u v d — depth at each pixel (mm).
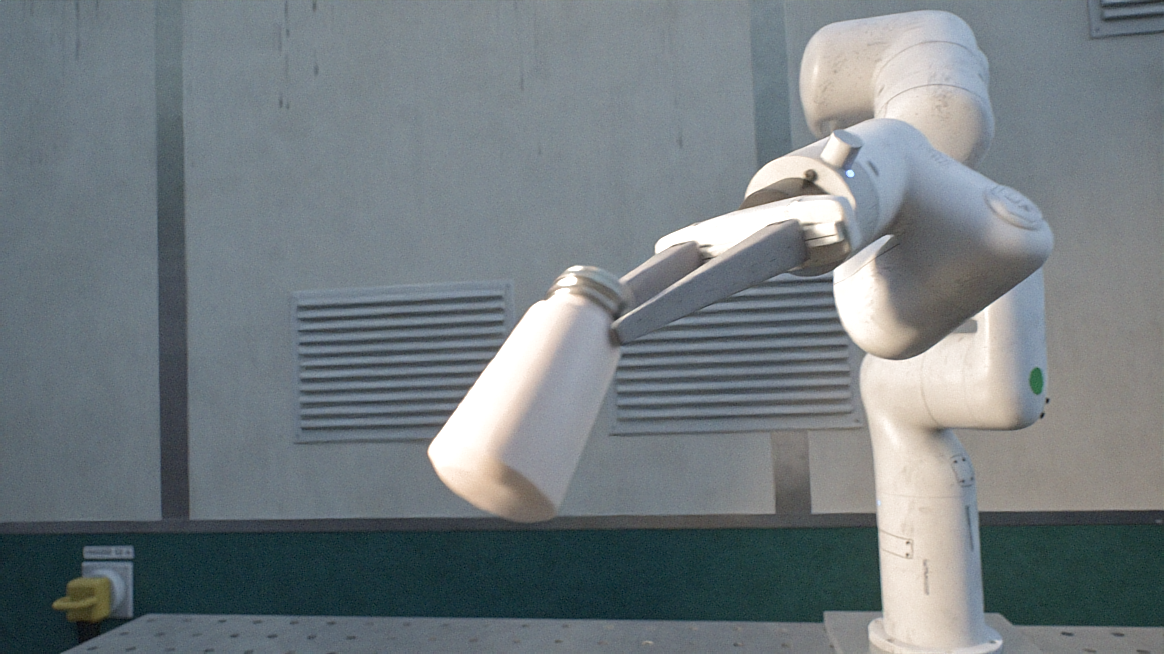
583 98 1503
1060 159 1373
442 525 1503
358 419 1537
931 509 766
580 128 1502
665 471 1449
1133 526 1329
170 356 1605
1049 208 1372
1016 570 1353
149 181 1631
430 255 1534
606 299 340
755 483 1425
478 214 1524
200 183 1614
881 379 800
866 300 531
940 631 760
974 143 589
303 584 1541
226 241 1600
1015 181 1382
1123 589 1327
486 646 891
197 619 1032
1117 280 1351
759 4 1461
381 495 1527
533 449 294
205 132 1617
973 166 601
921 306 504
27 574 1631
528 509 299
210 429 1586
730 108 1461
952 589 760
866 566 1389
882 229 483
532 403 302
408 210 1545
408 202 1546
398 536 1517
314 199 1575
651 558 1445
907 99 591
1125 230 1353
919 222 489
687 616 1431
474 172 1529
